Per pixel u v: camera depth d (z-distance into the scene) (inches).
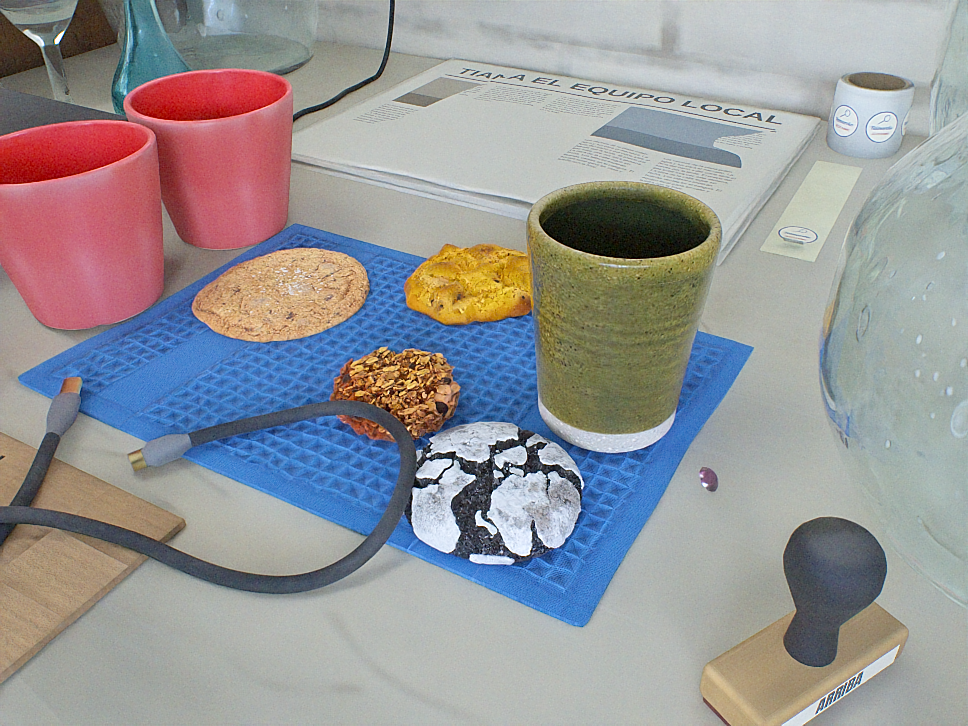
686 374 19.13
